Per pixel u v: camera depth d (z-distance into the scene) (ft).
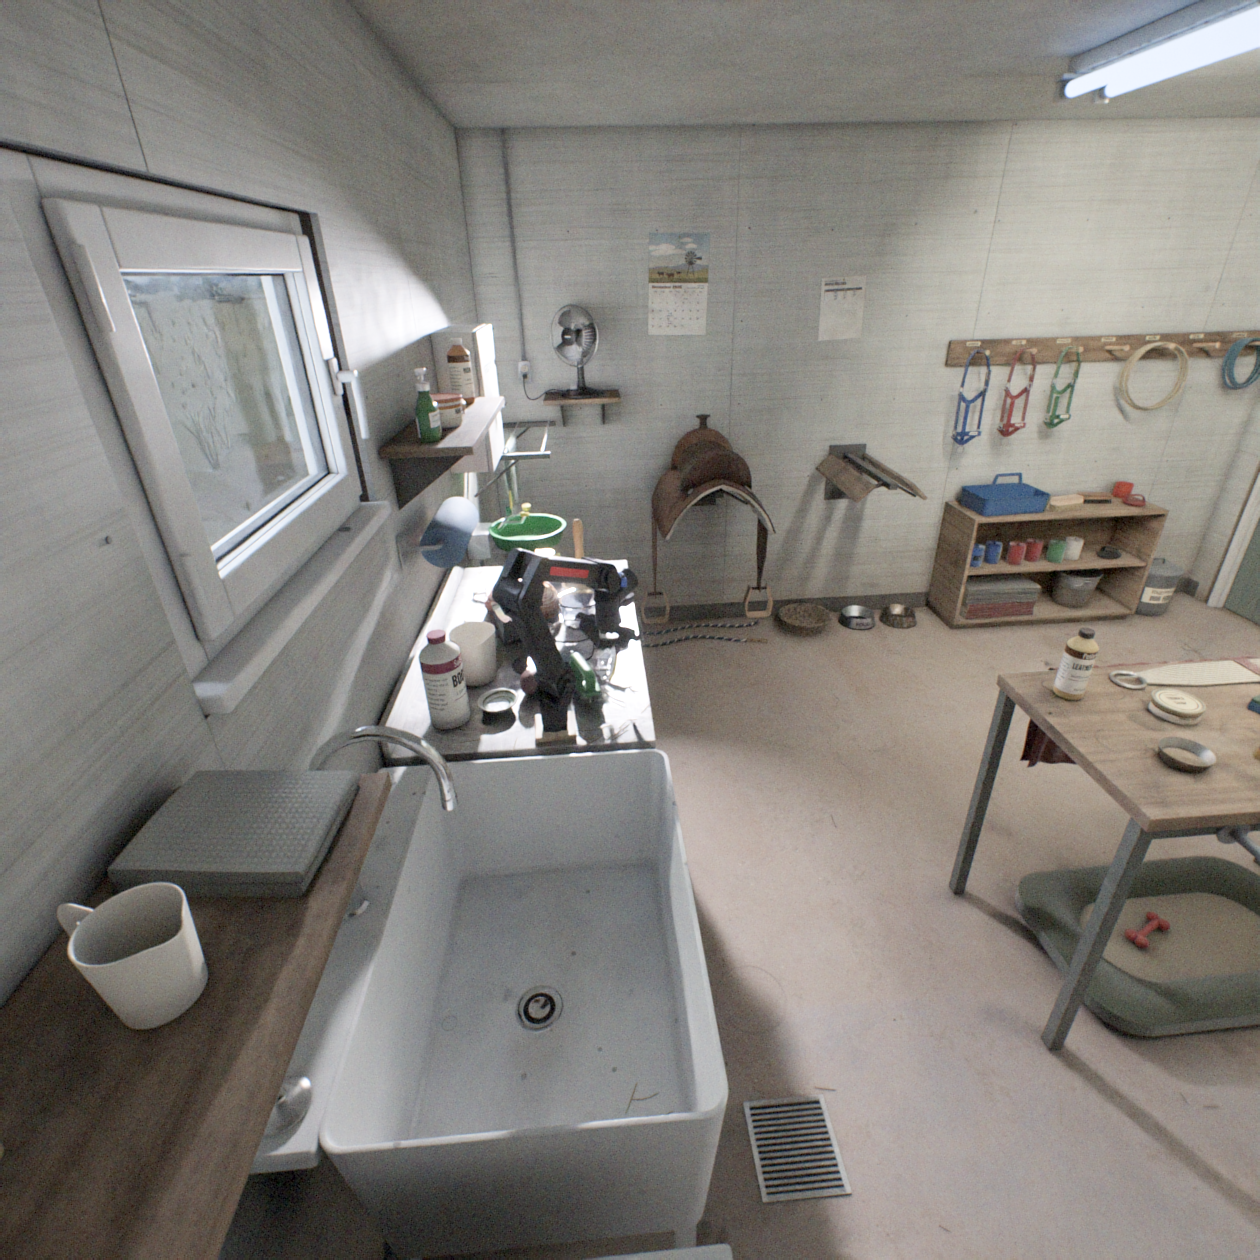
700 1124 2.721
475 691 5.529
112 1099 1.536
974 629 12.339
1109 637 11.958
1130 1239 4.588
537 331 10.462
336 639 4.110
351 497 4.522
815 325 10.732
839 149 9.689
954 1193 4.838
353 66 5.036
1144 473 12.301
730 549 12.352
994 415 11.606
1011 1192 4.836
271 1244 2.995
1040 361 11.176
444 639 4.848
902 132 9.655
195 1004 1.734
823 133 9.588
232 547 3.222
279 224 3.819
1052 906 6.608
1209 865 7.008
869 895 7.157
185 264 2.764
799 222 10.066
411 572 5.858
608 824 5.014
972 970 6.367
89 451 2.167
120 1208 1.353
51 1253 1.293
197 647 2.822
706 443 10.701
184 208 2.902
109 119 2.345
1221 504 12.585
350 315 4.674
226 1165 1.415
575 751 4.890
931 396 11.378
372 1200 2.833
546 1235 3.150
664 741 9.598
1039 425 11.746
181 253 2.740
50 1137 1.470
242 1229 2.779
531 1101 3.689
